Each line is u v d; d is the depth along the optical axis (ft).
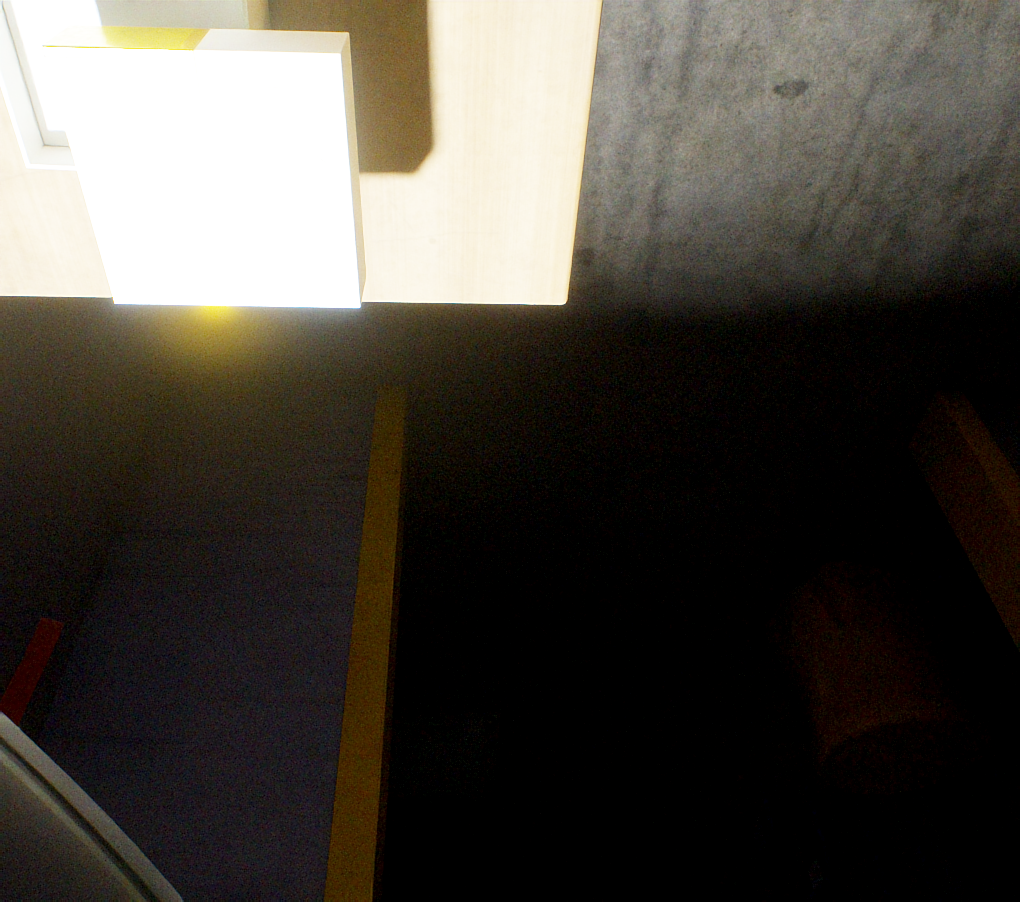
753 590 6.768
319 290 0.972
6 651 3.251
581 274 4.742
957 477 5.137
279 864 3.198
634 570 6.549
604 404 5.396
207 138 0.861
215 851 3.222
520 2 0.963
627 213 4.497
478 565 6.452
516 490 5.907
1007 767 8.180
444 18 0.972
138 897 0.238
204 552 4.242
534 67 1.012
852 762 5.913
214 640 3.882
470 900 11.147
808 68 4.014
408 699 7.725
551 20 0.977
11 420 3.272
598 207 4.468
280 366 5.115
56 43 0.810
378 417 4.997
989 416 5.239
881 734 5.718
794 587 6.708
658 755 8.592
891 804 8.453
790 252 4.686
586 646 7.232
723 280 4.796
